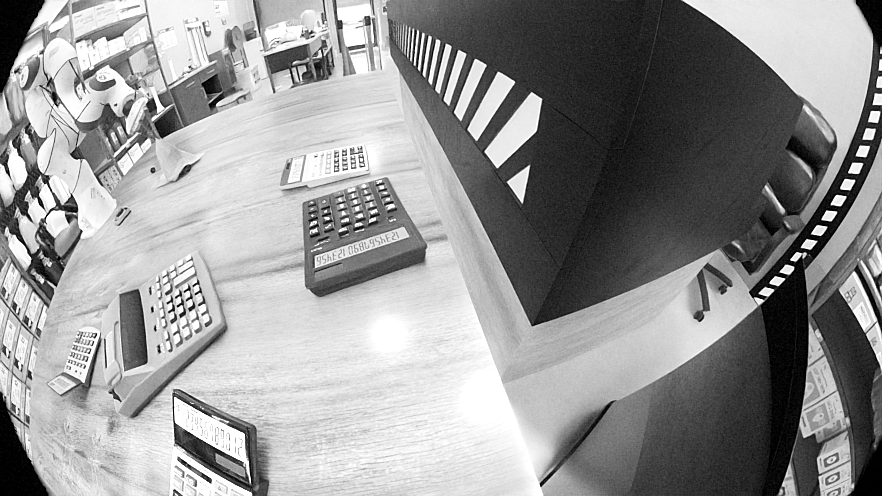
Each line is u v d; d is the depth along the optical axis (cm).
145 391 18.9
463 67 46.5
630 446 40.0
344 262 32.6
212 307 28.7
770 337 21.1
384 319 31.1
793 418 8.7
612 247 31.3
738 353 27.7
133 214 47.2
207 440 16.5
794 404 9.7
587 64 18.7
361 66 421.5
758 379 18.9
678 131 19.9
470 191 60.5
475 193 57.3
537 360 81.1
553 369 96.4
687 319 105.3
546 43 22.6
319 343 28.8
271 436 21.2
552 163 28.1
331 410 23.9
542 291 36.6
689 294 114.6
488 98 41.4
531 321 42.0
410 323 30.9
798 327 15.1
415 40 84.4
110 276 32.8
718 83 16.3
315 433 22.1
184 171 57.4
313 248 35.5
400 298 33.1
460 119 58.2
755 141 24.5
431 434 22.8
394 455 21.3
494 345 85.8
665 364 92.4
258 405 23.2
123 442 14.0
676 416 33.5
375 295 33.3
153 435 17.0
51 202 50.7
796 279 19.6
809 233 65.2
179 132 87.7
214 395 22.9
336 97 84.6
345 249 35.4
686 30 12.3
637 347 99.3
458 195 92.8
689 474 18.7
